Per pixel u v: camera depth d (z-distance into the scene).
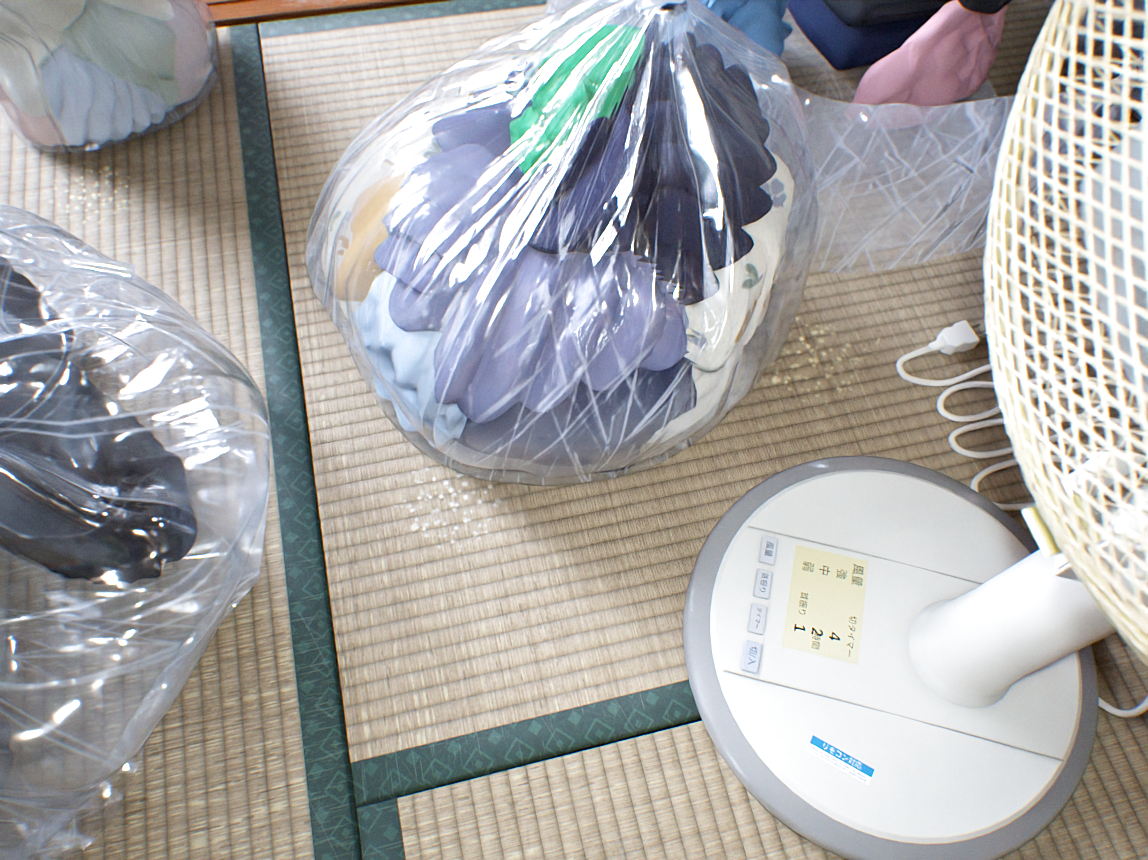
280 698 0.699
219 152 0.955
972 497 0.784
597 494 0.794
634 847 0.663
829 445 0.829
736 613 0.717
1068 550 0.335
